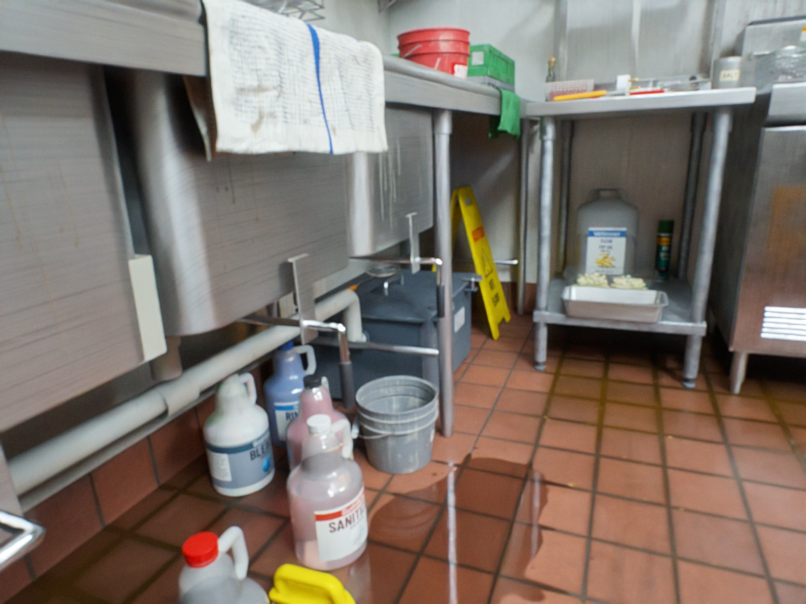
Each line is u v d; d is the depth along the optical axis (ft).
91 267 1.494
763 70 5.274
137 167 1.745
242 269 2.098
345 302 4.698
